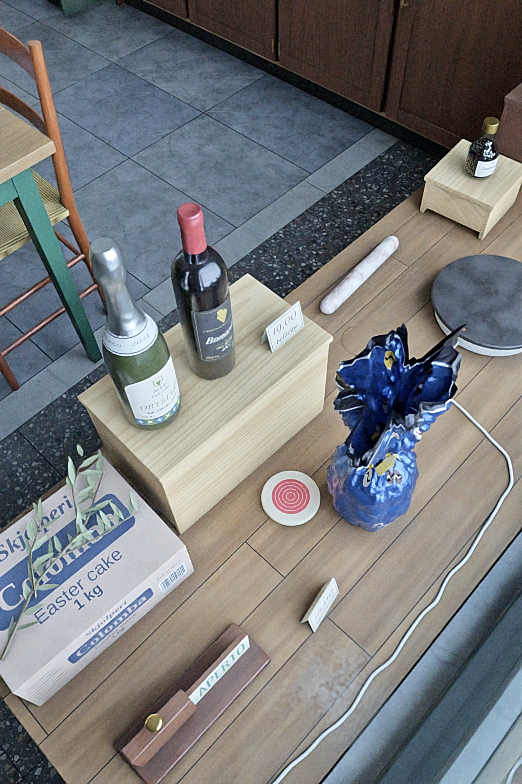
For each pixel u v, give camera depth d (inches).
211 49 116.86
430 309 53.27
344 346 51.44
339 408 30.84
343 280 53.72
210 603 40.66
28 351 79.82
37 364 78.67
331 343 51.64
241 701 37.48
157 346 32.70
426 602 40.27
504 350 49.54
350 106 103.52
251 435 41.62
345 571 41.52
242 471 44.21
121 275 28.64
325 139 101.20
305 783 35.10
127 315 30.69
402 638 39.13
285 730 36.57
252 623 39.90
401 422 30.54
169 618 40.22
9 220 66.21
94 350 76.81
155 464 36.38
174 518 40.95
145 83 111.43
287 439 46.63
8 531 38.85
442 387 33.69
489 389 48.80
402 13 83.95
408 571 41.38
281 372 39.59
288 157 99.02
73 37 120.88
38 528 38.32
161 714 33.85
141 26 122.29
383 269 55.89
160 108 107.18
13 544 38.39
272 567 41.81
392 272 55.67
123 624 38.83
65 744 36.49
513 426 46.98
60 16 125.51
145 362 32.51
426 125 92.55
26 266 87.91
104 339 32.18
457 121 88.71
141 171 98.24
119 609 36.96
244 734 36.52
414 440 33.72
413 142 99.16
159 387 34.41
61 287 66.98
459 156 57.85
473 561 41.60
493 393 48.59
